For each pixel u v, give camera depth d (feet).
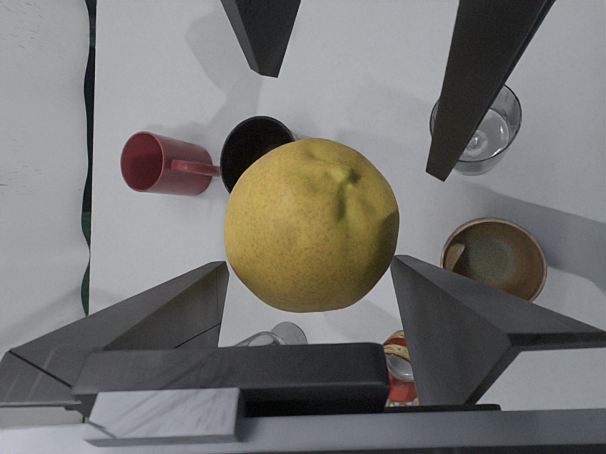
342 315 1.534
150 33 1.982
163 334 0.310
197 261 1.854
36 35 1.926
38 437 0.192
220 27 1.789
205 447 0.186
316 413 0.223
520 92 1.263
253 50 0.439
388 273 1.453
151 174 1.771
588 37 1.185
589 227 1.185
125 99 2.063
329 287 0.431
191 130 1.867
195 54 1.854
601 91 1.171
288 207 0.401
